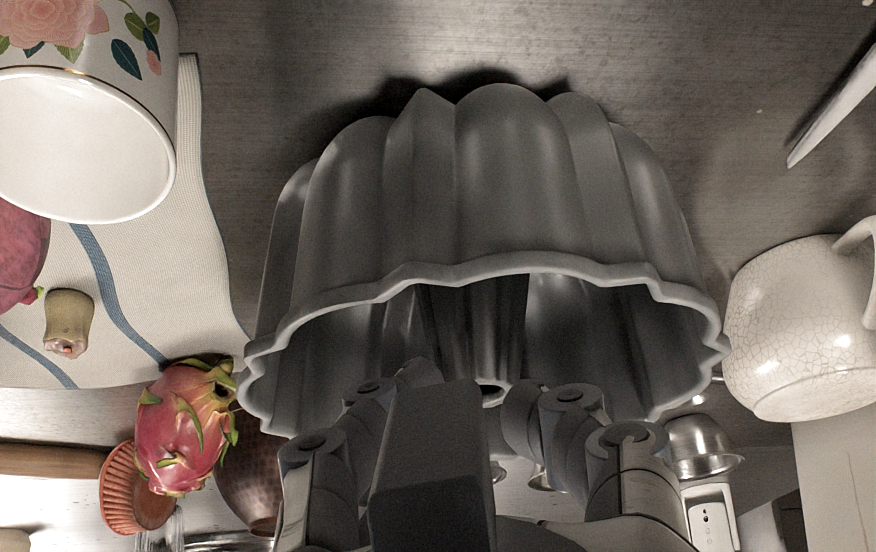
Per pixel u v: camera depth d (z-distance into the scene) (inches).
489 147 12.98
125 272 20.00
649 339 18.32
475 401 4.31
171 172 12.19
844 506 31.91
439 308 16.27
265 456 27.78
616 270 12.36
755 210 19.88
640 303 18.57
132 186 13.22
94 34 10.86
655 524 4.77
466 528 3.49
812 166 18.35
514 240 12.14
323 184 13.95
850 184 19.17
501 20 13.64
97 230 18.24
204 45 13.60
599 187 13.21
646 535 4.59
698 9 13.78
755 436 38.63
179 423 23.37
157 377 26.04
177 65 12.57
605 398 19.54
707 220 20.13
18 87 12.94
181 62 13.81
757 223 20.46
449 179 13.02
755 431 37.84
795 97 16.10
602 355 19.58
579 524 4.81
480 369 15.76
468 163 13.02
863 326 19.64
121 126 13.68
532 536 4.24
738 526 105.61
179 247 19.12
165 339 23.62
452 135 13.45
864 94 15.60
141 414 24.13
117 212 13.13
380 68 14.43
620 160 13.57
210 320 22.69
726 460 35.34
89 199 13.20
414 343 21.25
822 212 20.23
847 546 31.54
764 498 52.35
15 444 30.65
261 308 14.48
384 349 21.12
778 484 48.84
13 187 12.52
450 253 12.40
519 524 4.33
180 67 13.91
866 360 19.86
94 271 19.84
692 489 47.24
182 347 24.20
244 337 23.87
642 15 13.80
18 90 12.93
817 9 14.01
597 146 13.55
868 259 20.70
